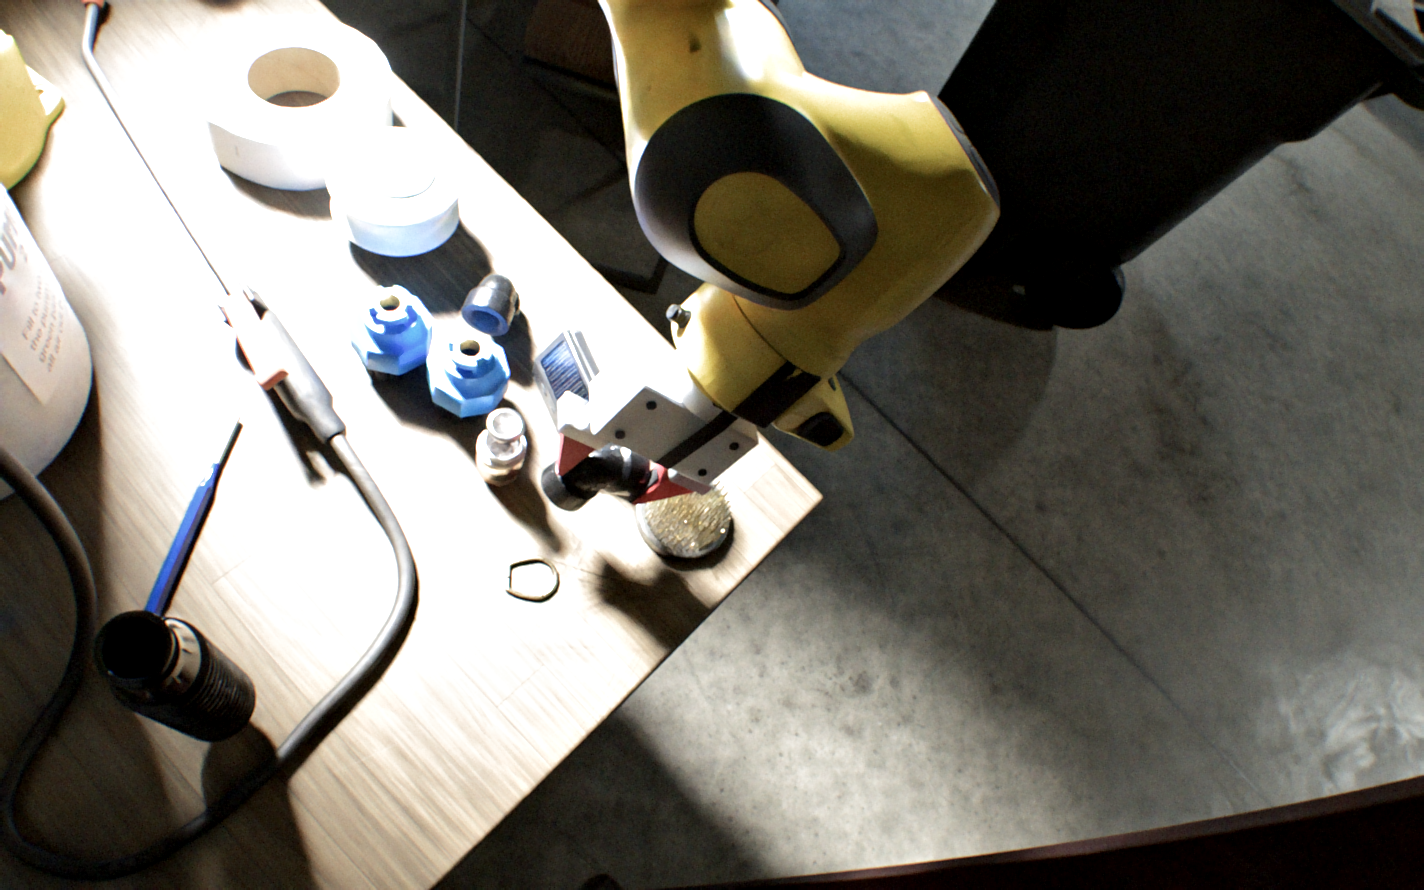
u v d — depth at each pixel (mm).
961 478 1912
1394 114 3799
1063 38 1598
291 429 576
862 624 1679
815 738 1550
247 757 484
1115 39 1544
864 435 1881
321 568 544
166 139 641
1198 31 1451
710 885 939
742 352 427
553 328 675
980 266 2158
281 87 685
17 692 456
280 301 614
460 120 1920
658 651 588
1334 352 2634
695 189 335
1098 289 2057
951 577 1790
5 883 412
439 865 491
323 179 656
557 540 600
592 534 610
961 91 1910
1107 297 2065
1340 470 2378
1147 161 1708
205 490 532
